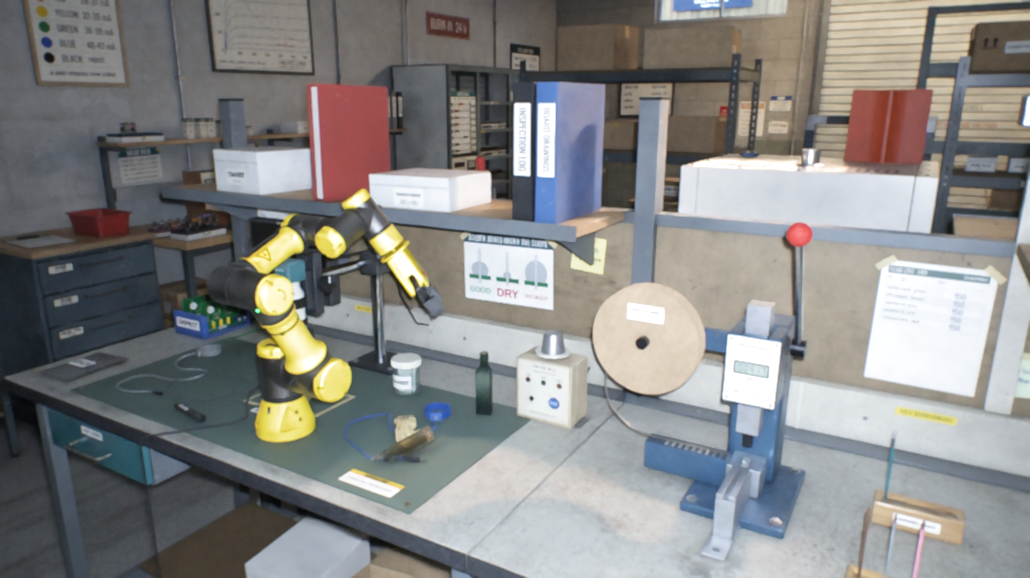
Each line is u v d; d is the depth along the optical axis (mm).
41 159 3720
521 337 1917
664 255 1695
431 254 2058
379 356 1952
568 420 1587
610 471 1411
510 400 1746
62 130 3790
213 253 4710
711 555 1141
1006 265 1350
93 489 3037
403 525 1231
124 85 4028
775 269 1570
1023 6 3356
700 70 3495
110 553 2607
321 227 1450
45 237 3552
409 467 1420
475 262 1982
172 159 4364
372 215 1492
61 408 1756
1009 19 6163
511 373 1906
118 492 3014
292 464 1432
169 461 1749
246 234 2452
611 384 1807
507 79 6474
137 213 4216
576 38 3899
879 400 1486
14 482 3093
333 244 1416
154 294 3754
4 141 3560
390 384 1837
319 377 1424
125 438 1718
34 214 3726
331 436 1552
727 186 1727
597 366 1816
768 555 1150
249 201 1970
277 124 5025
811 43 6953
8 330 3501
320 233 1420
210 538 2379
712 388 1670
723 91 7581
